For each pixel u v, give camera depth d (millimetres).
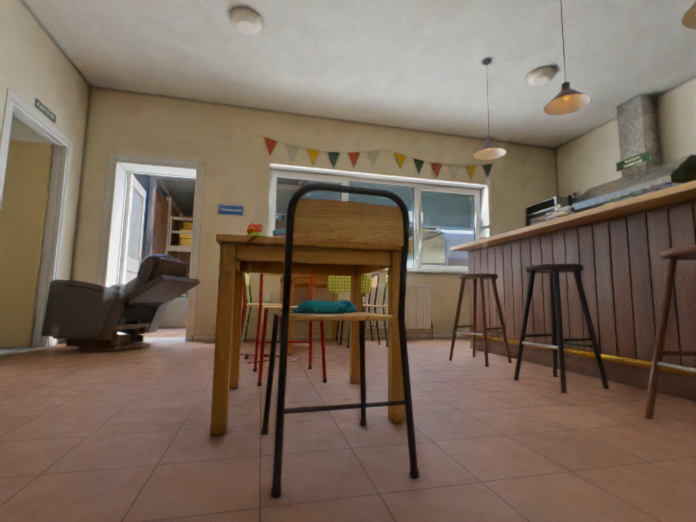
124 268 4530
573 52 3602
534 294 3052
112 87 4312
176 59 3791
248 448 1225
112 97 4341
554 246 2863
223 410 1355
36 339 3609
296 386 2112
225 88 4301
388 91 4316
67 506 871
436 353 3543
